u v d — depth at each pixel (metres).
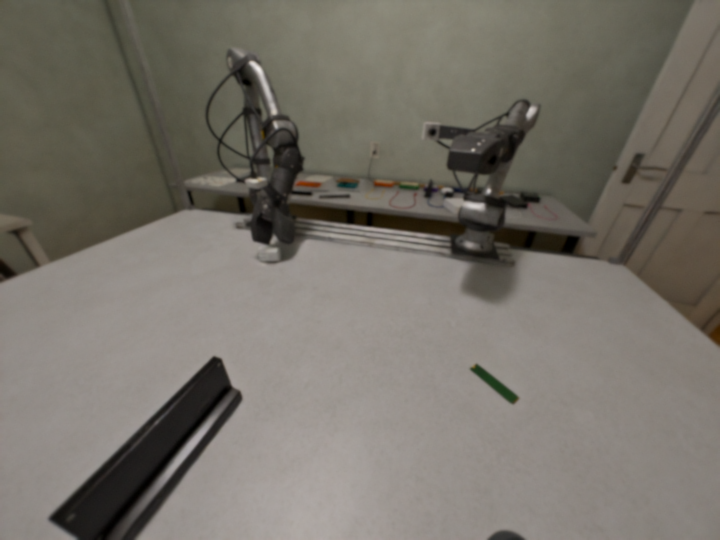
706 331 1.753
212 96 0.698
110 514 0.263
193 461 0.338
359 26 1.660
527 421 0.394
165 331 0.525
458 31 1.556
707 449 0.368
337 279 0.699
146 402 0.402
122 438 0.358
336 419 0.388
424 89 1.731
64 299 0.599
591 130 1.620
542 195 1.830
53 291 0.622
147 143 2.393
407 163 1.975
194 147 2.357
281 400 0.410
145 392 0.415
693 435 0.383
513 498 0.315
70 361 0.460
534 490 0.322
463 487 0.323
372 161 2.031
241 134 2.190
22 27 1.604
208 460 0.339
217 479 0.322
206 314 0.570
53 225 1.873
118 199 2.238
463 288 0.680
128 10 0.802
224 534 0.282
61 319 0.545
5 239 1.668
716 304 1.631
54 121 1.798
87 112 1.957
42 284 0.644
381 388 0.433
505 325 0.568
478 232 0.781
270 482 0.321
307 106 1.960
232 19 1.814
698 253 1.539
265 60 1.883
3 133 1.596
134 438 0.282
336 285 0.675
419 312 0.596
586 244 1.652
